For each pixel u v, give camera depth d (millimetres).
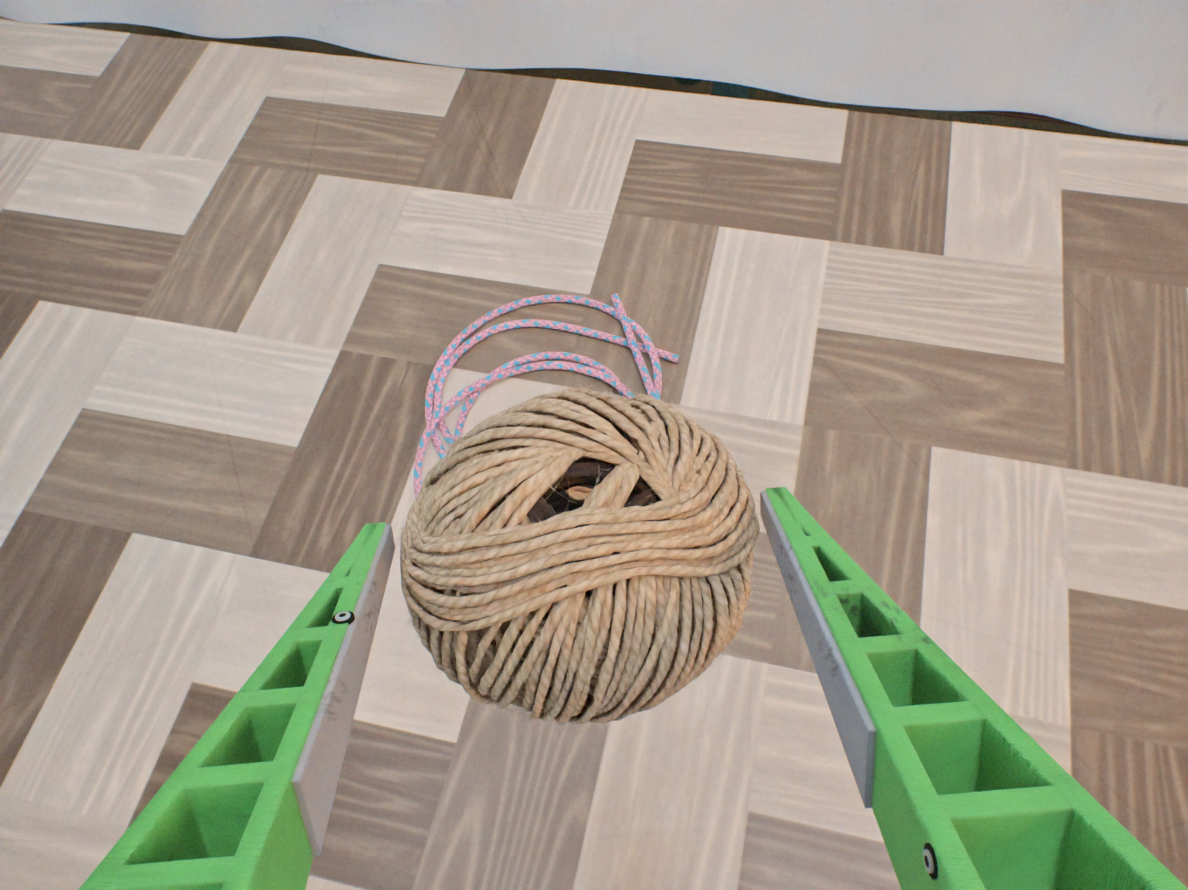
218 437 450
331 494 431
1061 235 482
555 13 540
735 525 177
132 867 108
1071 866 106
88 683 392
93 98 583
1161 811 343
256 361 472
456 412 449
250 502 431
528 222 509
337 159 543
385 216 517
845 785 354
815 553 163
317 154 546
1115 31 475
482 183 526
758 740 364
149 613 406
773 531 173
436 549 166
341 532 421
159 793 119
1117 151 510
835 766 358
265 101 572
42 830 363
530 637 163
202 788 120
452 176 530
